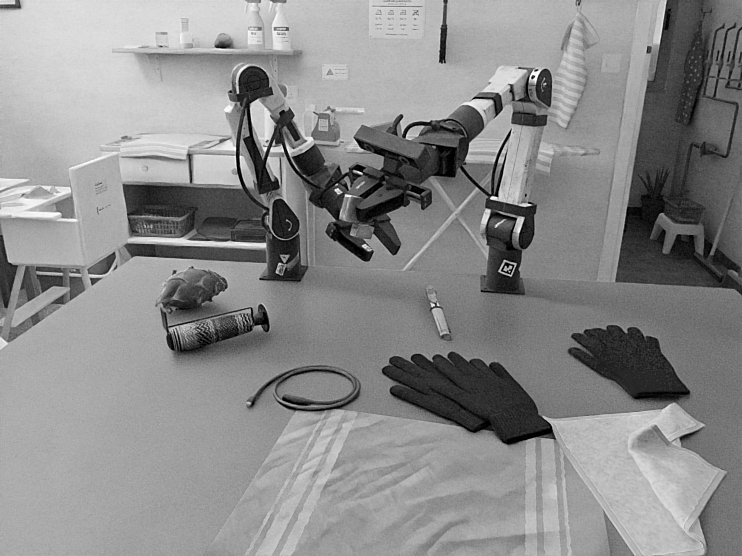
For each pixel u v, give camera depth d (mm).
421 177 979
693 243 4418
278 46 2864
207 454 771
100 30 3062
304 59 3002
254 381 936
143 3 2993
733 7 4026
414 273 1375
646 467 741
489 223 1259
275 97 1196
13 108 3255
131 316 1145
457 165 1028
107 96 3176
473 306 1210
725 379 959
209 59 3052
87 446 781
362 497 702
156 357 1001
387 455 773
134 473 735
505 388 898
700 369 988
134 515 670
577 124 2964
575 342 1072
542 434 815
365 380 944
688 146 4678
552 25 2824
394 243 1231
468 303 1224
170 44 3048
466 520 670
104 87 3161
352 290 1278
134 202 3170
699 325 1143
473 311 1188
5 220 2202
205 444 790
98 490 706
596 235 3142
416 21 2882
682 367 994
